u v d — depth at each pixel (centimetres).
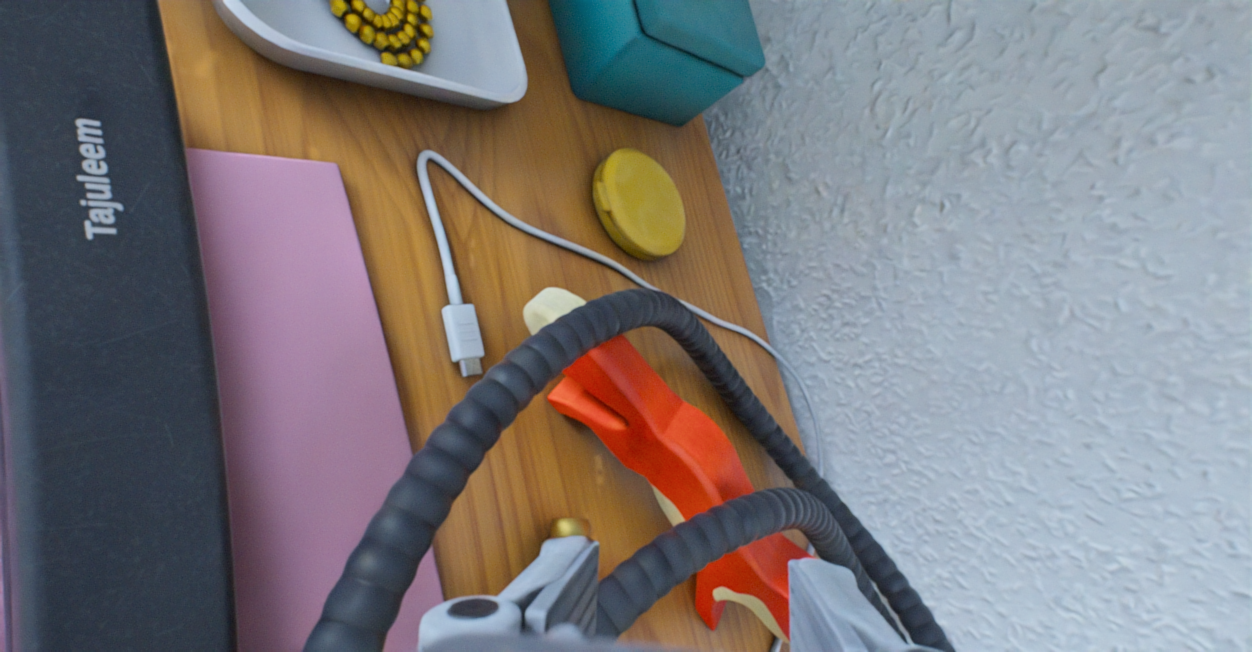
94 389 12.3
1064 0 31.5
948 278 35.2
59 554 11.6
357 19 23.6
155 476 12.6
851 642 9.8
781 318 42.6
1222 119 28.1
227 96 20.6
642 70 32.3
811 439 41.6
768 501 22.9
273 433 18.1
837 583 12.3
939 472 36.2
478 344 23.4
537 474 24.2
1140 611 30.9
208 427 13.3
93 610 11.7
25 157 12.3
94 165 12.9
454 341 22.8
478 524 21.9
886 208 37.3
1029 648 34.0
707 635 28.1
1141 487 30.5
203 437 13.2
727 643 28.8
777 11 41.8
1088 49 30.9
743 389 32.9
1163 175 29.3
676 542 20.2
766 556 24.6
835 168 39.4
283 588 17.2
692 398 32.6
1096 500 31.6
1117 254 30.4
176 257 13.5
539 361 18.1
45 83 12.8
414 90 24.5
